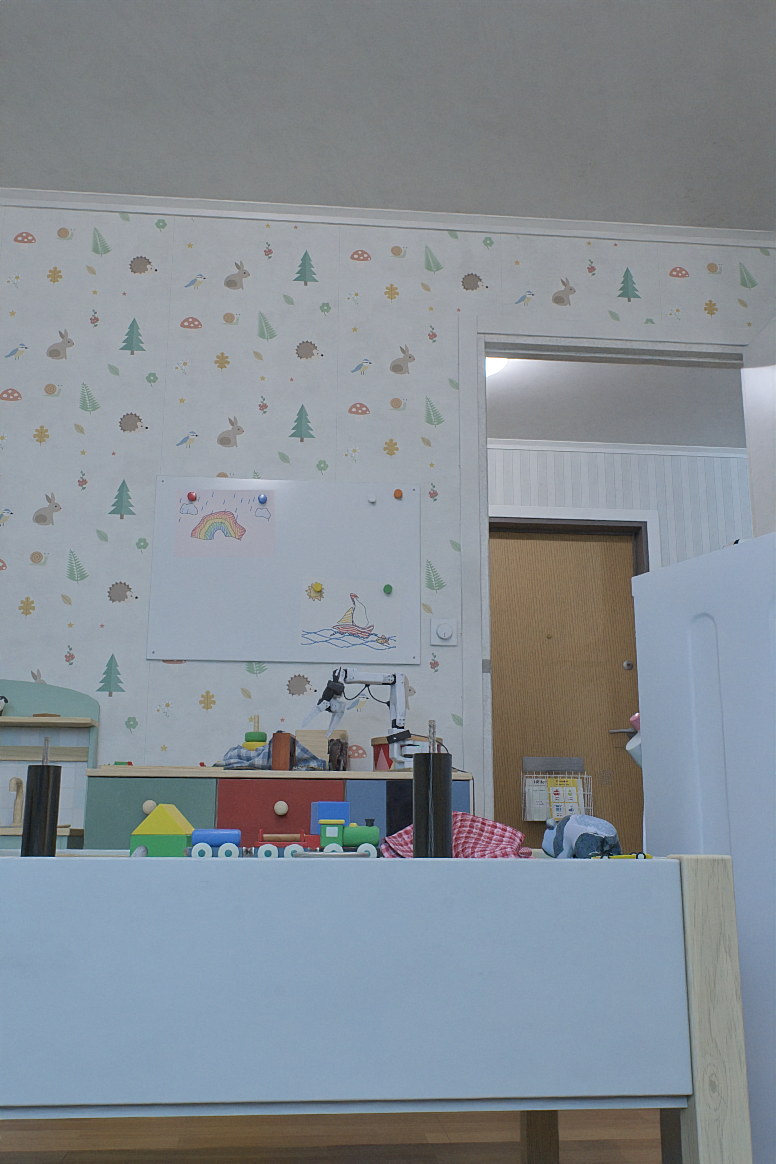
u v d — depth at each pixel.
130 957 0.981
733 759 1.403
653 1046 1.005
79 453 3.311
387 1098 0.974
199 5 2.691
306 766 2.740
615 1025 1.006
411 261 3.566
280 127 3.151
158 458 3.330
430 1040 0.988
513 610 5.558
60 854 1.586
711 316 3.622
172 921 0.991
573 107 3.059
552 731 5.431
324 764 2.943
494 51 2.843
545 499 5.569
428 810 1.092
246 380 3.416
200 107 3.066
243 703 3.181
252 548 3.279
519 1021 0.999
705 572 1.486
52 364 3.369
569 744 5.423
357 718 3.202
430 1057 0.985
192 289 3.471
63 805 3.039
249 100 3.036
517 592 5.582
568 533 5.661
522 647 5.517
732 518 5.641
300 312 3.487
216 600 3.232
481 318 3.528
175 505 3.288
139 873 0.998
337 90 2.994
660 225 3.636
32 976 0.970
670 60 2.873
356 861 1.019
